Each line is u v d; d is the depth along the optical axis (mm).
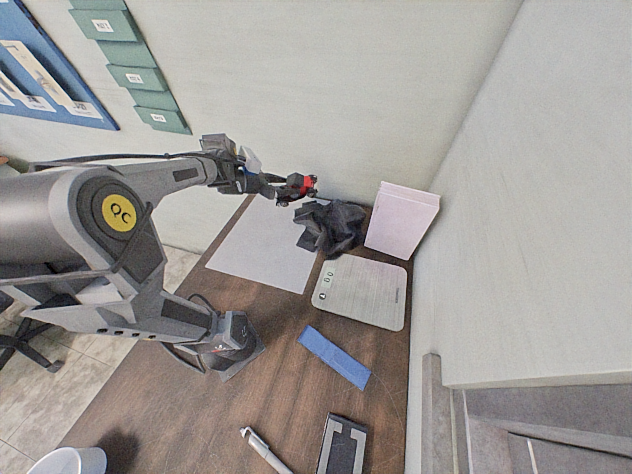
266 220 694
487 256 261
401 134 518
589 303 140
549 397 165
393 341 464
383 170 608
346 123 537
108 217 139
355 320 494
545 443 198
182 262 1607
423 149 530
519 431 215
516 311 197
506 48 339
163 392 420
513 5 326
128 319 169
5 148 1215
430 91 437
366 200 714
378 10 371
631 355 114
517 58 299
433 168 560
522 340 184
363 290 519
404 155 556
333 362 437
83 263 177
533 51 265
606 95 161
